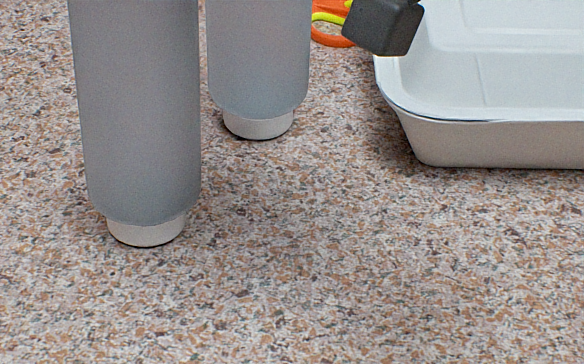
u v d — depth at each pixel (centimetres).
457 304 64.8
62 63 84.7
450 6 75.4
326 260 67.6
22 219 70.1
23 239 68.6
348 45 87.1
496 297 65.3
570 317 64.1
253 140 77.3
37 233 69.1
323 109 80.4
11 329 62.5
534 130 71.4
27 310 63.7
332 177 74.1
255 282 65.9
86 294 64.9
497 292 65.6
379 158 75.9
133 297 64.7
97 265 66.9
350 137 77.7
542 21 73.5
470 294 65.5
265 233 69.5
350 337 62.5
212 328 62.9
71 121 78.6
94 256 67.5
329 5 90.9
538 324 63.6
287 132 78.1
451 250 68.5
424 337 62.6
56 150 75.9
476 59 70.6
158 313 63.7
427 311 64.3
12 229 69.3
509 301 65.1
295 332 62.8
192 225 69.9
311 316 63.8
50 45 86.7
